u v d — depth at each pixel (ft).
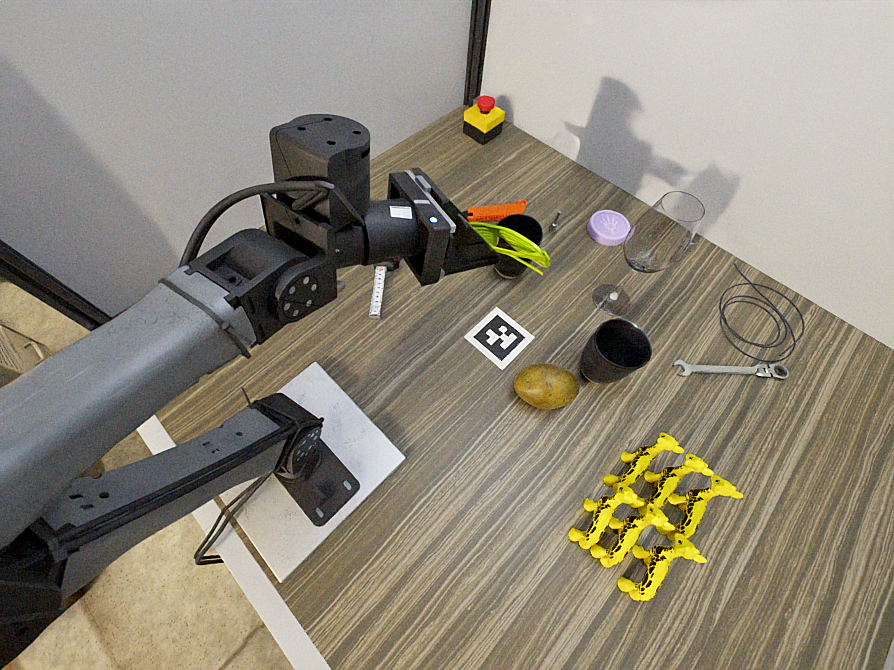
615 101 2.453
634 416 2.002
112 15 1.446
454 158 2.912
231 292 0.836
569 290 2.367
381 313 2.256
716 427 1.986
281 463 1.414
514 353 2.155
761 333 2.257
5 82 1.361
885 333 2.204
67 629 3.680
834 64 1.706
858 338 2.258
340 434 1.873
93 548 0.823
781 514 1.799
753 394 2.077
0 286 5.469
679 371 2.129
